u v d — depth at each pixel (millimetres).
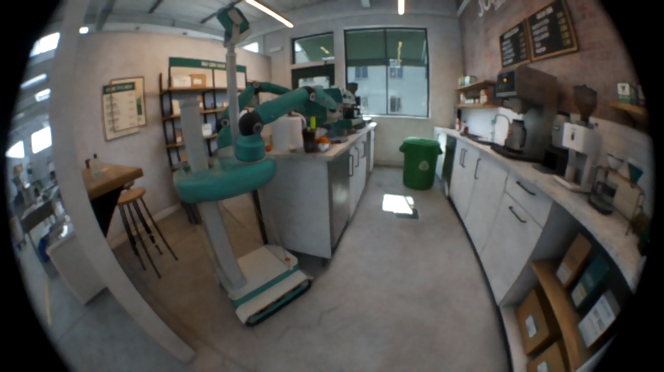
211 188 640
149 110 1717
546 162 794
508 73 895
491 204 1168
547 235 545
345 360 739
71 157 229
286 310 1062
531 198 689
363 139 2312
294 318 1007
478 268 1219
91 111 925
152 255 1371
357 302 1119
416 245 1622
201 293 1100
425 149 2529
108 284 328
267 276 1086
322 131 1762
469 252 1419
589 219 257
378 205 2399
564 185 516
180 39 1821
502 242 928
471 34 2149
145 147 1755
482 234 1246
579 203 362
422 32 3237
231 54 732
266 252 1303
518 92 847
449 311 933
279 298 1033
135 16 1458
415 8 2692
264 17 3582
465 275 1188
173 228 1868
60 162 183
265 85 1142
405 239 1722
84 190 288
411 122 3602
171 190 2208
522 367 312
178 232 1804
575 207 349
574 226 457
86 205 294
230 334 840
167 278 1155
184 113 640
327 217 1280
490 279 959
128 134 1479
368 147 3132
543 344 312
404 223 1980
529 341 403
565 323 212
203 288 1148
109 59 936
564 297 318
